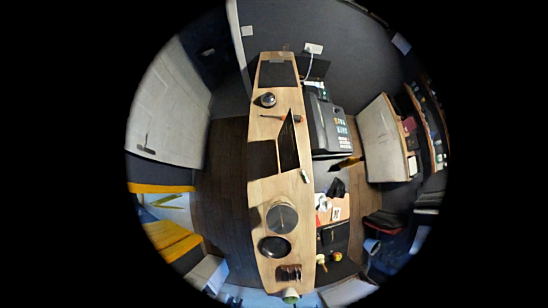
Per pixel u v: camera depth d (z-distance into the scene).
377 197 1.415
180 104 0.749
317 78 0.883
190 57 0.732
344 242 0.551
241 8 0.205
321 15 0.301
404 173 0.742
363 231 1.249
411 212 0.663
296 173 0.411
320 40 0.524
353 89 1.048
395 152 0.889
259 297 0.714
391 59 0.463
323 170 0.669
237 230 1.133
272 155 0.419
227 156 1.368
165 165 0.687
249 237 1.127
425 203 0.334
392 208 1.050
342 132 0.588
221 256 0.959
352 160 0.541
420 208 0.416
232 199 1.237
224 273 0.726
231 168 1.335
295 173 0.411
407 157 0.707
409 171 0.670
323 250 0.531
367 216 1.201
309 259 0.321
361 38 0.404
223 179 1.287
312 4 0.215
